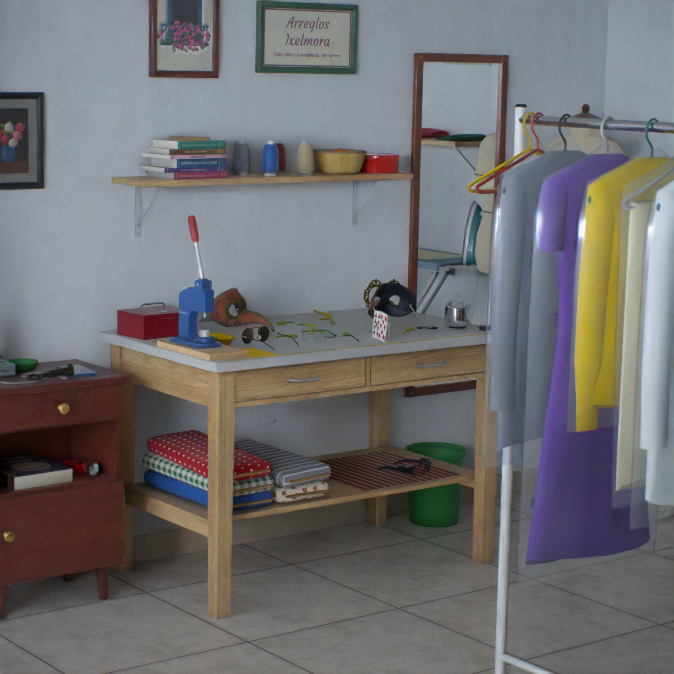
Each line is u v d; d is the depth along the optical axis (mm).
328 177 5868
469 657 4976
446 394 6602
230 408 5178
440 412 6597
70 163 5495
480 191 4164
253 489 5358
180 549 5944
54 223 5490
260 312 6023
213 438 5189
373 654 4984
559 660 4966
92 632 5124
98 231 5590
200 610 5349
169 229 5751
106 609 5339
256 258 5981
